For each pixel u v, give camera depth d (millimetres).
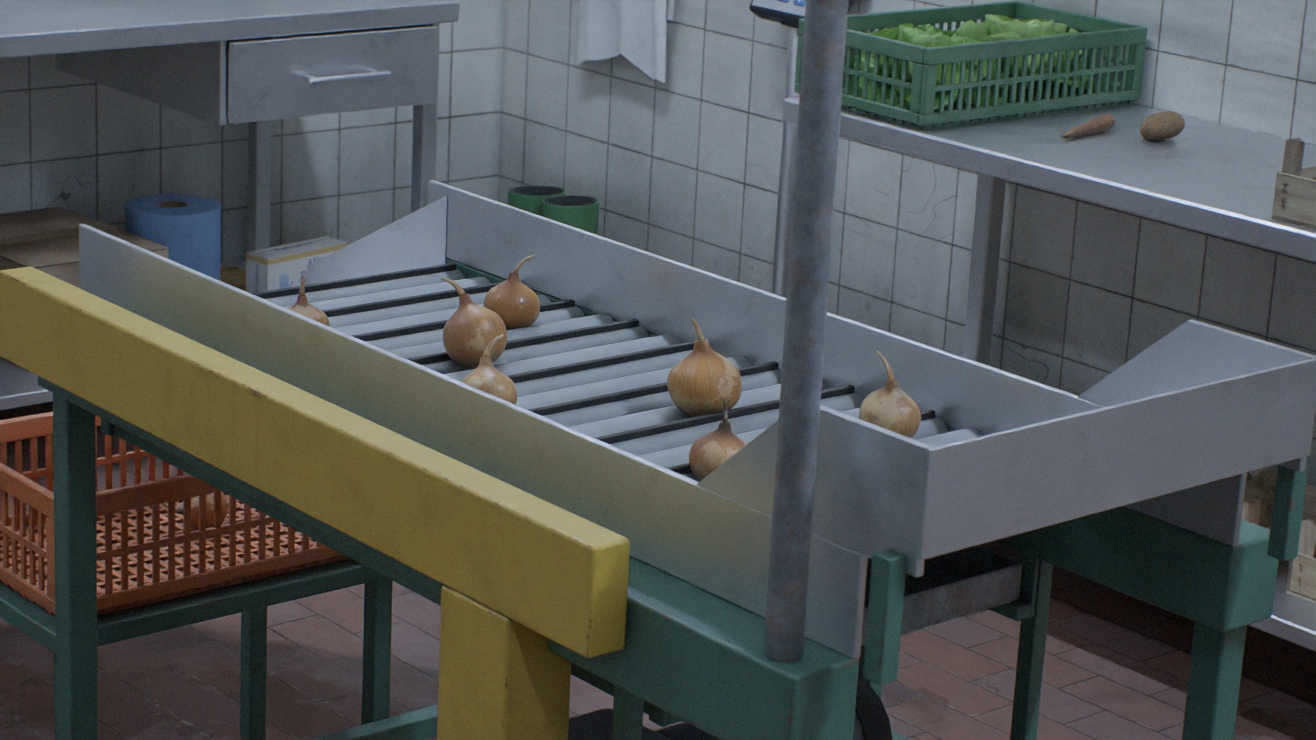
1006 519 2166
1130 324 4954
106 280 3041
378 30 5185
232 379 2652
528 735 2405
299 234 6032
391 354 2635
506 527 2336
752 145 5664
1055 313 5089
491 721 2396
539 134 6211
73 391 2904
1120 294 4962
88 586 3109
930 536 2111
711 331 3006
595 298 3155
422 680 4243
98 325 2840
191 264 5459
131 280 2998
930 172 5283
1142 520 2569
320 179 6032
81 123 5612
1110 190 4214
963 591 2635
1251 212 4054
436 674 4269
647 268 3075
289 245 5557
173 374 2736
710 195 5789
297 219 6019
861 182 5433
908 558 2121
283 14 5035
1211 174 4305
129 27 4831
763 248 5685
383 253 3407
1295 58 4593
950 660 4428
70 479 3058
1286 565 4353
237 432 2657
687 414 2736
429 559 2433
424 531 2433
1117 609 4687
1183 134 4611
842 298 5524
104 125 5648
